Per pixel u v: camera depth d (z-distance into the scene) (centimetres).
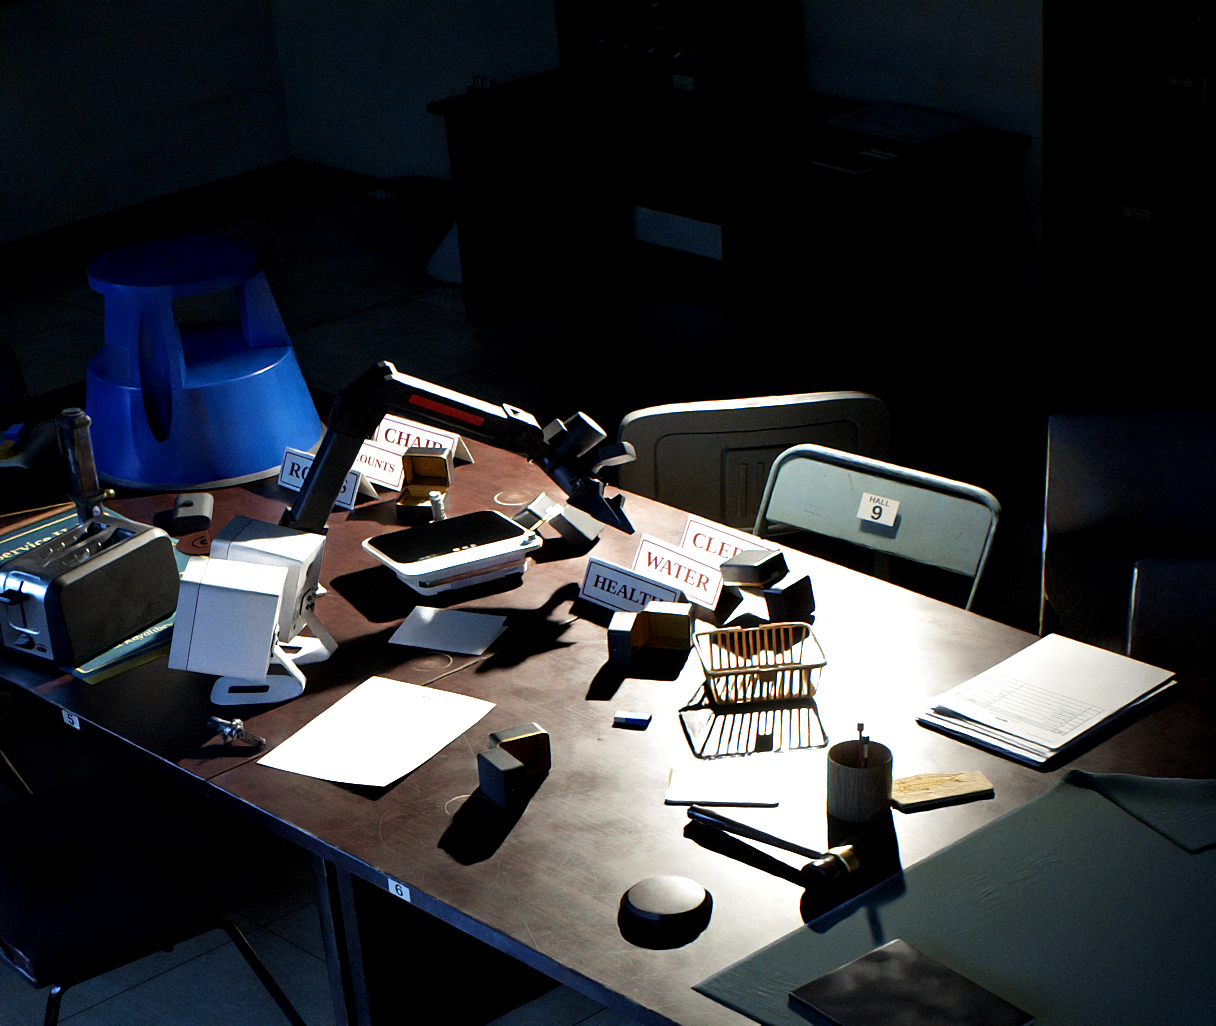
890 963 302.9
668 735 357.7
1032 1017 290.2
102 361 453.0
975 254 598.0
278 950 443.3
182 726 374.5
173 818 399.3
